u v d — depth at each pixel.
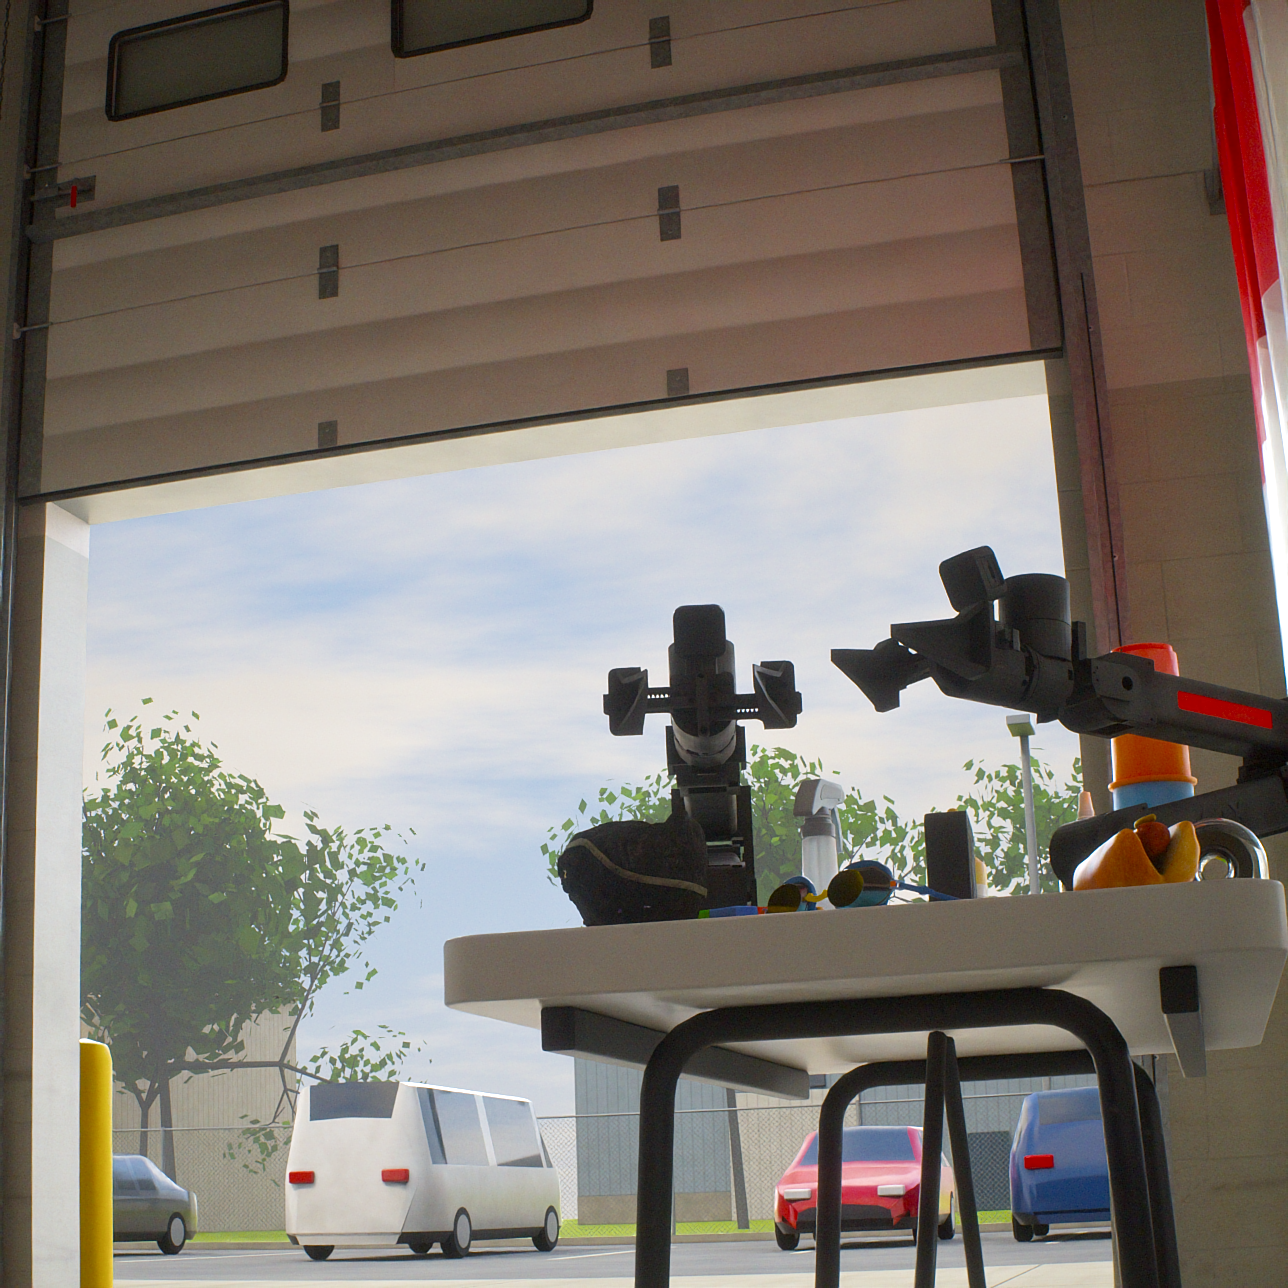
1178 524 4.859
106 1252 5.966
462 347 5.466
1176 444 4.897
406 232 5.589
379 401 5.513
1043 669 1.716
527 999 1.352
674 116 5.390
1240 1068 4.585
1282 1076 4.550
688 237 5.323
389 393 5.508
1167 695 1.784
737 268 5.263
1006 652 1.635
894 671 1.738
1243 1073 4.579
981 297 5.044
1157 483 4.893
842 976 1.286
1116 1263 4.588
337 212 5.677
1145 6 5.126
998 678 1.696
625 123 5.425
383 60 5.726
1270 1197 4.508
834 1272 2.037
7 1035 5.589
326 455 5.544
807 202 5.237
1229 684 4.753
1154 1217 1.948
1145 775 1.965
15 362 5.925
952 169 5.135
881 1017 1.401
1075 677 1.758
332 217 5.674
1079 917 1.247
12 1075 5.561
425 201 5.590
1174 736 1.818
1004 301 5.023
